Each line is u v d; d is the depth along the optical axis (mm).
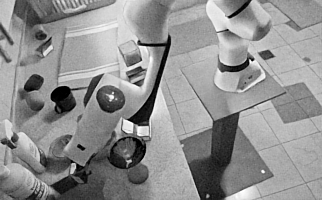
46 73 1280
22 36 1429
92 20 1507
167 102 2198
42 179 927
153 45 626
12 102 1121
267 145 1827
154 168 889
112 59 1260
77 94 1159
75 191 881
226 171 1746
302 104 1985
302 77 2142
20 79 1238
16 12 1466
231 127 1413
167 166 887
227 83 1111
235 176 1716
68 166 944
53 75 1263
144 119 693
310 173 1662
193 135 1954
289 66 2236
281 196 1605
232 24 861
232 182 1695
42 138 1039
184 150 1890
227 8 804
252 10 809
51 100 1161
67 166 944
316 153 1736
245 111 2026
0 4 586
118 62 1240
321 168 1670
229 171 1743
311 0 2744
